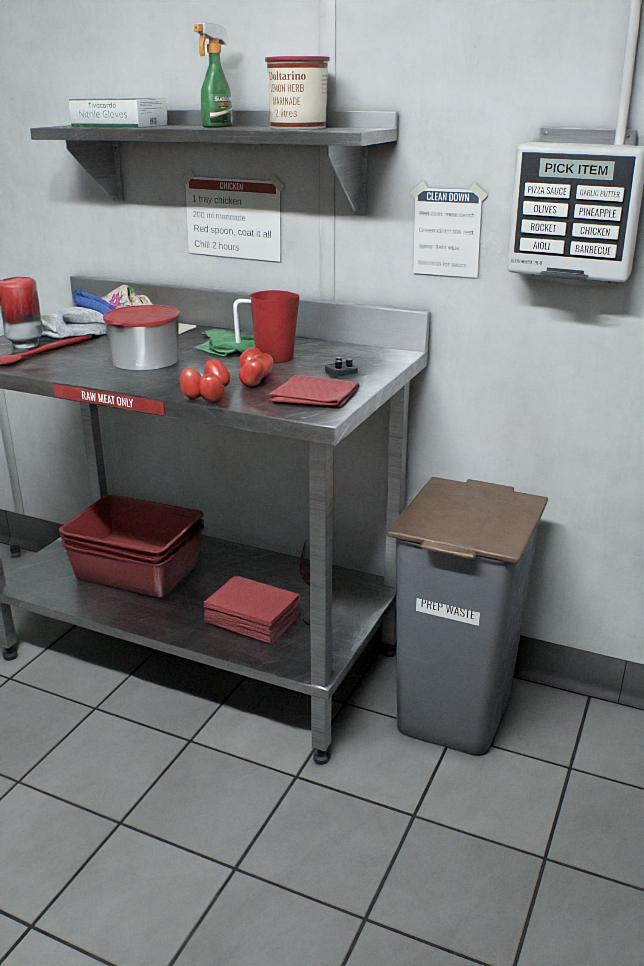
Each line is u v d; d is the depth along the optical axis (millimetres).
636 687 2287
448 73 1877
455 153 1940
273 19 1989
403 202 2035
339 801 1992
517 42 1794
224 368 1865
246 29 2025
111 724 2233
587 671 2331
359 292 2174
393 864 1828
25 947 1643
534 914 1710
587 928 1679
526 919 1702
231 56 2067
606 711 2270
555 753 2129
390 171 2019
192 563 2456
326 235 2147
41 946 1646
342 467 2404
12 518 3079
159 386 1907
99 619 2247
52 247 2524
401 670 2106
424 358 2135
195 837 1895
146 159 2277
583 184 1750
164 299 2400
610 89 1756
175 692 2352
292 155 2104
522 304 2013
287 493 2519
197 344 2209
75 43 2228
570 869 1810
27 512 3033
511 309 2029
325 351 2147
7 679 2402
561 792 2012
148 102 2057
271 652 2117
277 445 2467
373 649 2527
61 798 2000
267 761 2111
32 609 2325
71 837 1893
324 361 2070
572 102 1797
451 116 1911
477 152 1919
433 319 2121
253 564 2502
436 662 2046
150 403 1846
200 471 2625
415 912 1718
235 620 2175
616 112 1769
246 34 2030
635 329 1928
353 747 2155
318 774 2071
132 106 2029
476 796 2002
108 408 2680
